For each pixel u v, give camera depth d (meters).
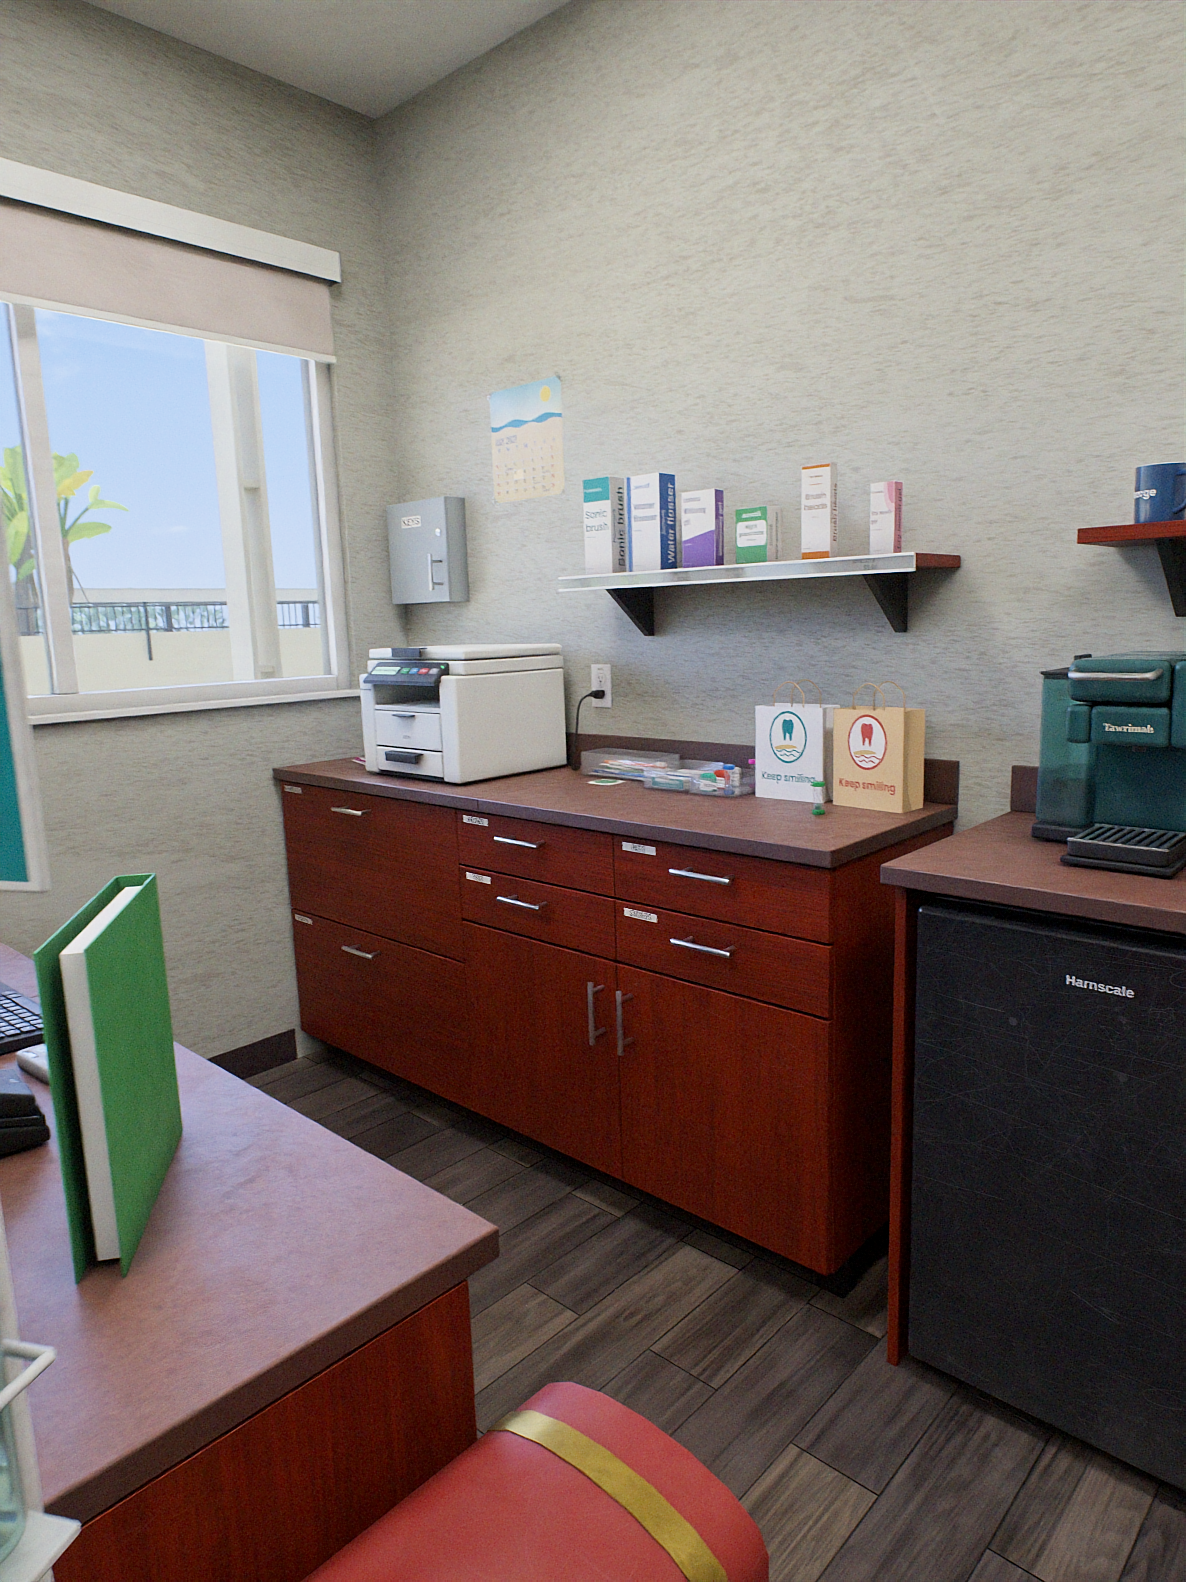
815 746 2.109
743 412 2.282
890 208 1.991
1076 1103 1.461
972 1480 1.516
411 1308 0.855
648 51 2.317
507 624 2.910
